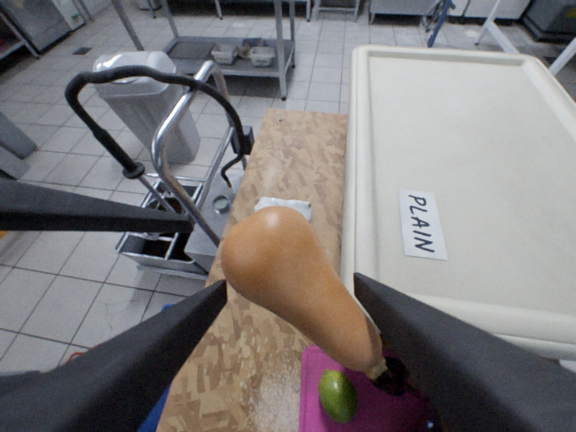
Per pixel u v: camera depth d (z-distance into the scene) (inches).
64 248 51.73
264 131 28.15
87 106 80.90
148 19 122.38
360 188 11.95
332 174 24.28
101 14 129.02
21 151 66.14
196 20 119.45
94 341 41.68
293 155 25.88
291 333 16.52
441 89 17.26
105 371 2.22
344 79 85.65
